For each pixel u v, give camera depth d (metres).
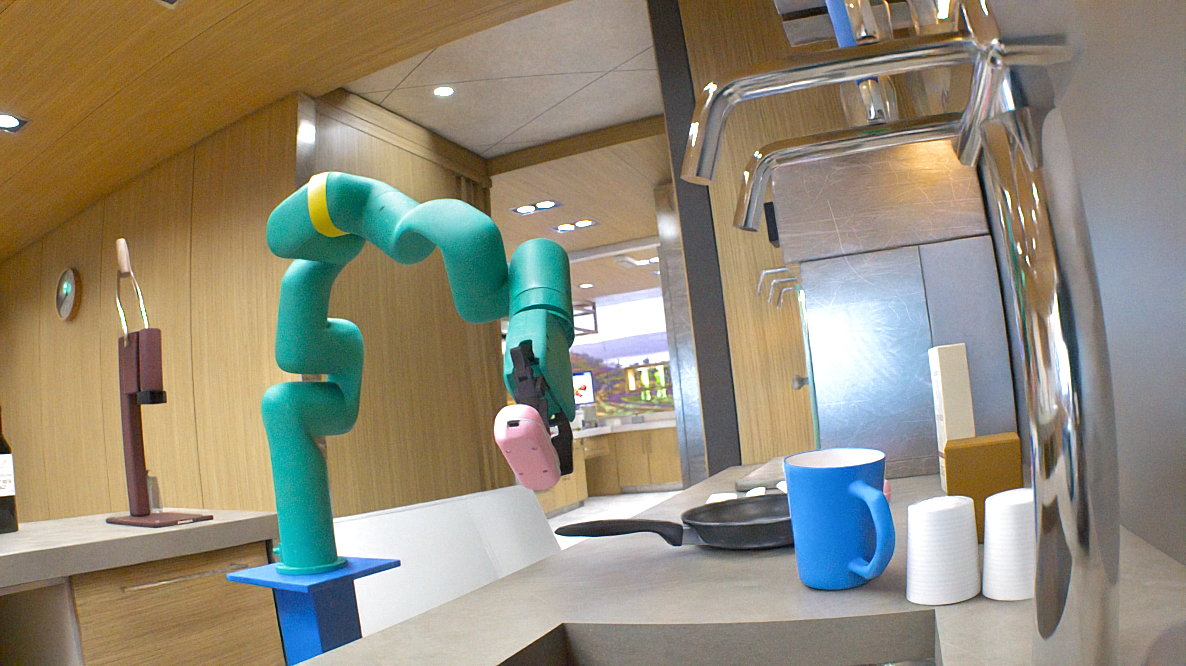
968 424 0.918
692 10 2.009
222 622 1.433
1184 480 0.398
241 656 1.460
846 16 0.391
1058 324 0.284
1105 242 0.535
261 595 1.563
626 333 10.079
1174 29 0.320
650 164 4.101
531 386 0.707
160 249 2.956
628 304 10.087
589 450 8.994
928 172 1.184
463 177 3.793
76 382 3.274
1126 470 0.533
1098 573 0.268
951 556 0.475
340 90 2.885
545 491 7.780
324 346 1.133
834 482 0.557
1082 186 0.574
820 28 1.013
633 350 10.028
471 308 0.888
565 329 0.825
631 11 2.585
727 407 1.925
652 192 4.657
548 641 0.555
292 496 1.093
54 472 3.387
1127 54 0.390
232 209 2.744
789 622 0.511
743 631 0.524
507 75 3.030
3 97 2.036
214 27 2.033
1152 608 0.346
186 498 2.801
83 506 3.223
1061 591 0.278
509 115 3.467
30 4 1.610
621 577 0.733
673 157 2.015
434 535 2.475
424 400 3.228
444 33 2.398
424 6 2.199
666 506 1.245
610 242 5.944
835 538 0.563
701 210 1.977
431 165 3.505
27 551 1.010
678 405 4.306
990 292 1.135
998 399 1.122
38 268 3.581
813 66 0.296
